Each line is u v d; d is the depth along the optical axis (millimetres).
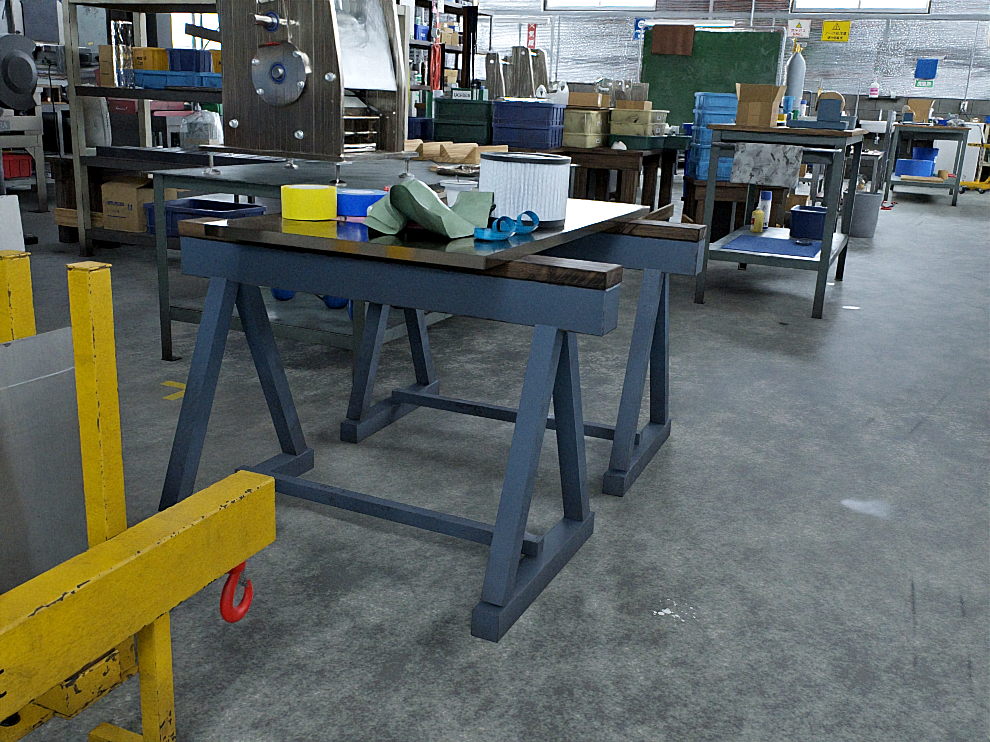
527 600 1739
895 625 1751
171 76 4705
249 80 2928
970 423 2944
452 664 1566
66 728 1368
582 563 1931
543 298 1673
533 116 5596
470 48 11639
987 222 8885
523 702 1476
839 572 1944
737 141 4411
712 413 2922
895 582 1914
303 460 2304
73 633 1063
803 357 3646
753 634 1699
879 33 13402
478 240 1738
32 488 1432
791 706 1498
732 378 3314
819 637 1699
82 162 4871
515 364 3360
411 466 2393
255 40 2886
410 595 1776
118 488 1418
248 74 2924
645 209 2448
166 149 4865
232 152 2964
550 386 1686
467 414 2806
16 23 8708
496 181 1943
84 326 1330
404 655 1585
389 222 1857
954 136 10608
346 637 1629
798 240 4952
